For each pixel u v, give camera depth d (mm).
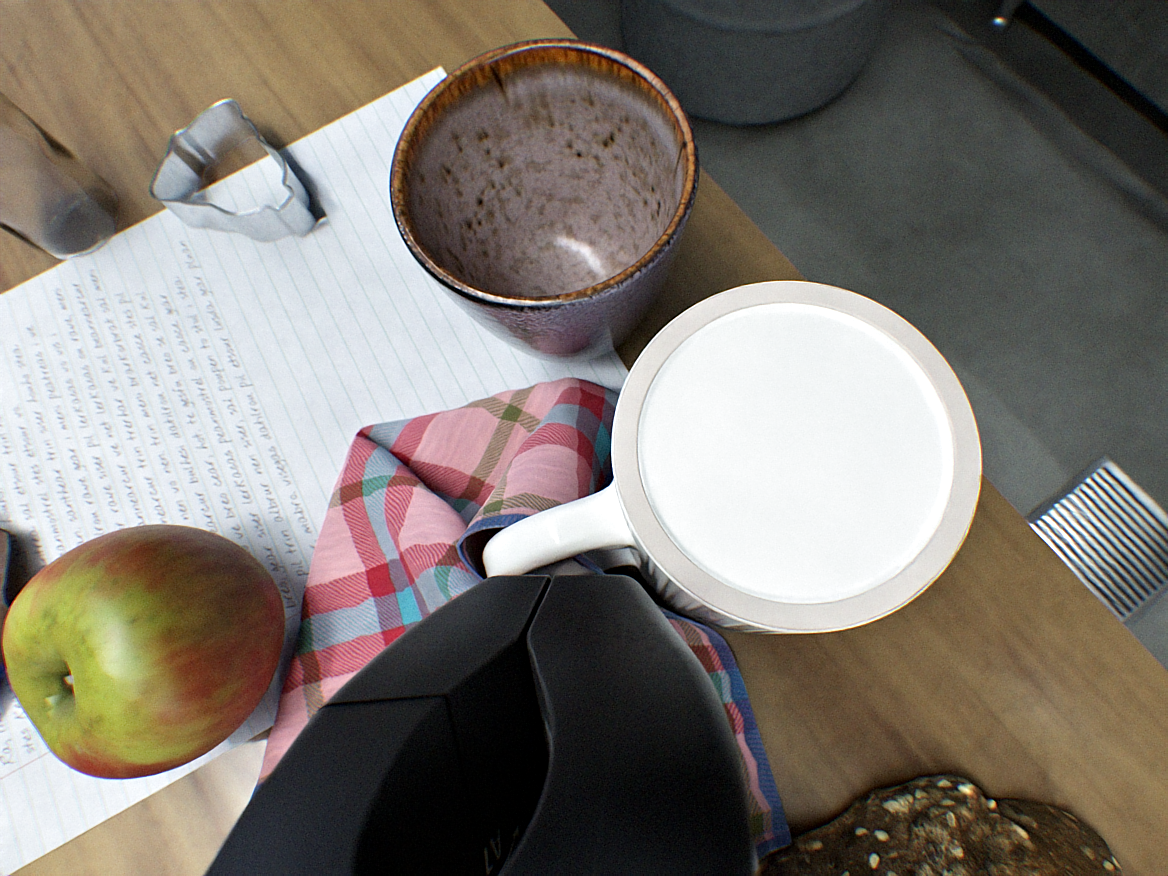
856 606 157
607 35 1474
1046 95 1352
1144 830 223
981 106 1358
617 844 84
